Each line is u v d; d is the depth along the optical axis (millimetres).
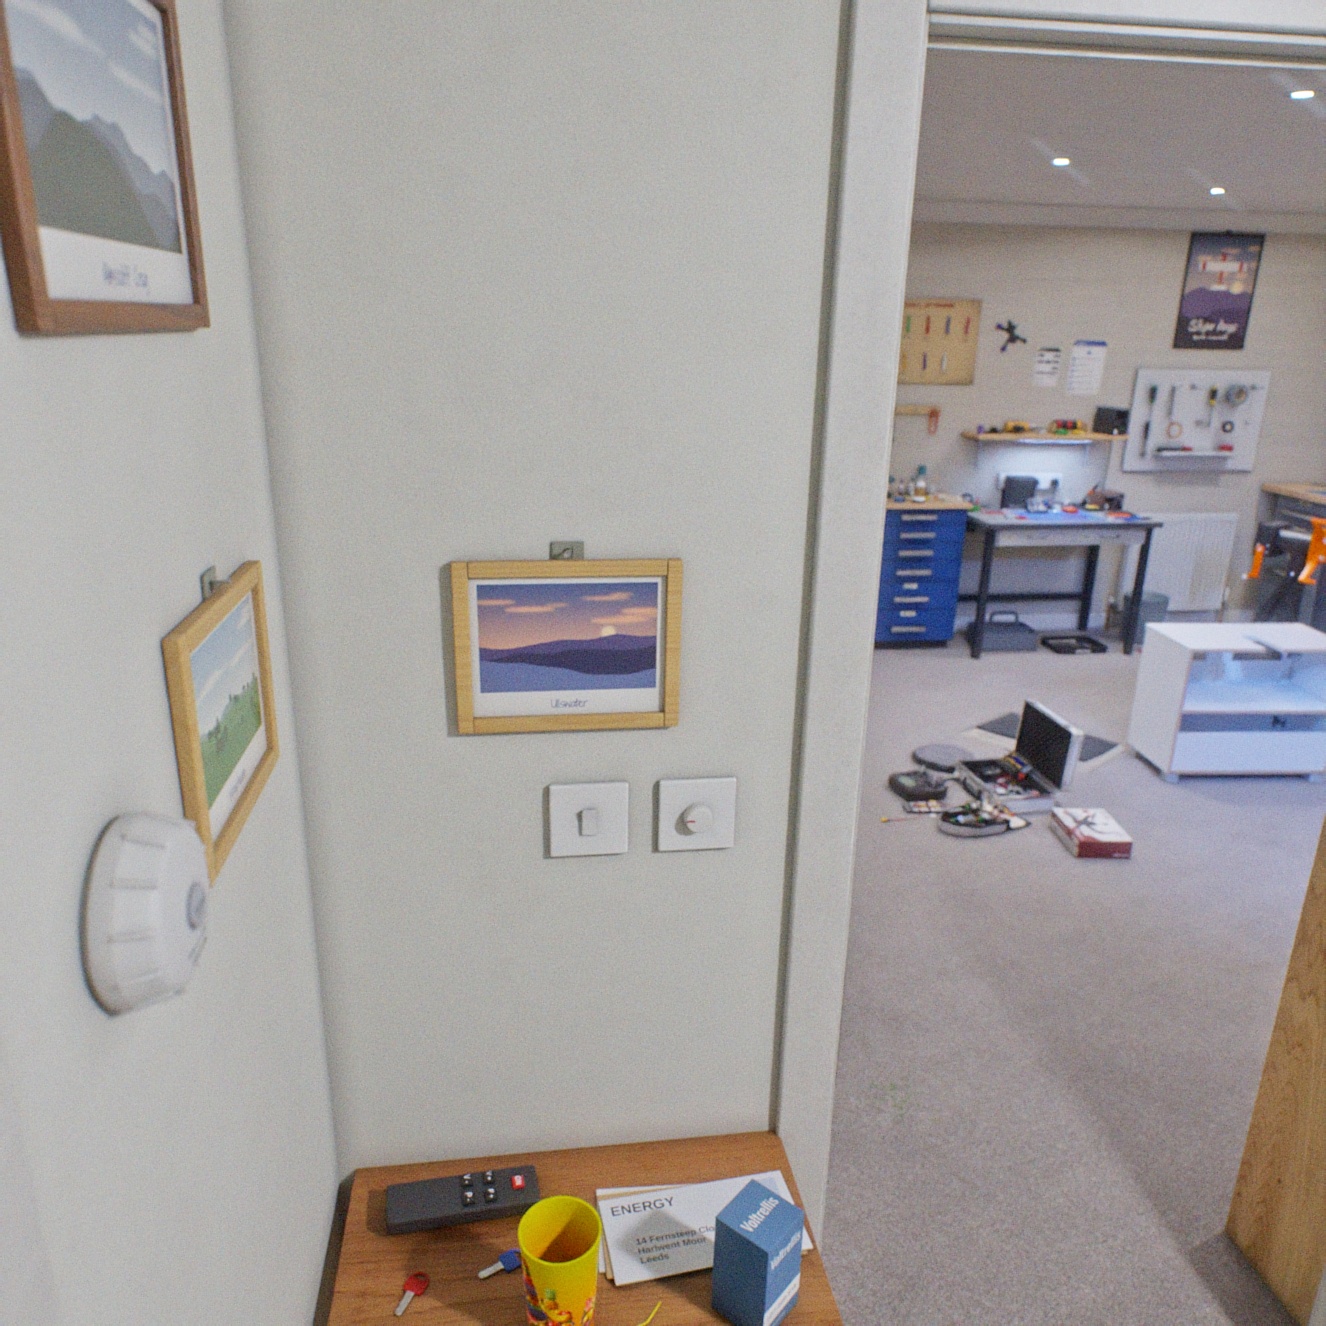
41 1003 487
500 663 1060
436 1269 1107
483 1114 1239
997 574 6245
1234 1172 2296
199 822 700
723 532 1056
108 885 533
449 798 1105
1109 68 2637
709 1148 1276
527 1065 1226
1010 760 4221
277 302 931
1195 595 6369
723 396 1013
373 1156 1235
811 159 956
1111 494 5918
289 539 997
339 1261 1115
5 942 455
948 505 5641
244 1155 829
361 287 936
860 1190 2225
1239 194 5006
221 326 823
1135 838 3789
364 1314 1057
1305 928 1901
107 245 578
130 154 617
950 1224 2146
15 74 474
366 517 1001
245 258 905
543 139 920
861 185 956
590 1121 1264
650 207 950
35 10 496
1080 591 6359
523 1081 1232
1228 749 4220
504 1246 1136
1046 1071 2592
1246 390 6000
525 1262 991
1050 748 4063
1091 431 6045
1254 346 6023
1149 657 4375
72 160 534
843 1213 2166
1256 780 4302
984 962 3030
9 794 461
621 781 1123
